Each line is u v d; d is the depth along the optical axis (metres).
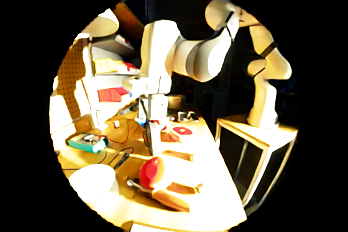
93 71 0.492
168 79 0.294
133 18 0.681
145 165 0.305
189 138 0.459
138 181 0.303
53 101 0.389
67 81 0.464
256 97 0.600
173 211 0.225
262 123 0.583
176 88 2.523
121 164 0.365
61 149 0.416
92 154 0.409
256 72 0.568
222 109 2.797
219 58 0.248
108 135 0.566
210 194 0.263
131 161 0.384
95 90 0.547
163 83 0.285
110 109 0.824
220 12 0.275
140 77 0.279
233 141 2.125
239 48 3.622
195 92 4.252
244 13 0.346
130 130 0.625
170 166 0.308
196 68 0.249
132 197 0.254
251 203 0.764
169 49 0.252
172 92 2.559
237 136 2.308
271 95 0.536
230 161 1.595
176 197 0.230
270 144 0.428
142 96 0.324
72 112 0.508
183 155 0.416
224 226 0.182
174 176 0.301
